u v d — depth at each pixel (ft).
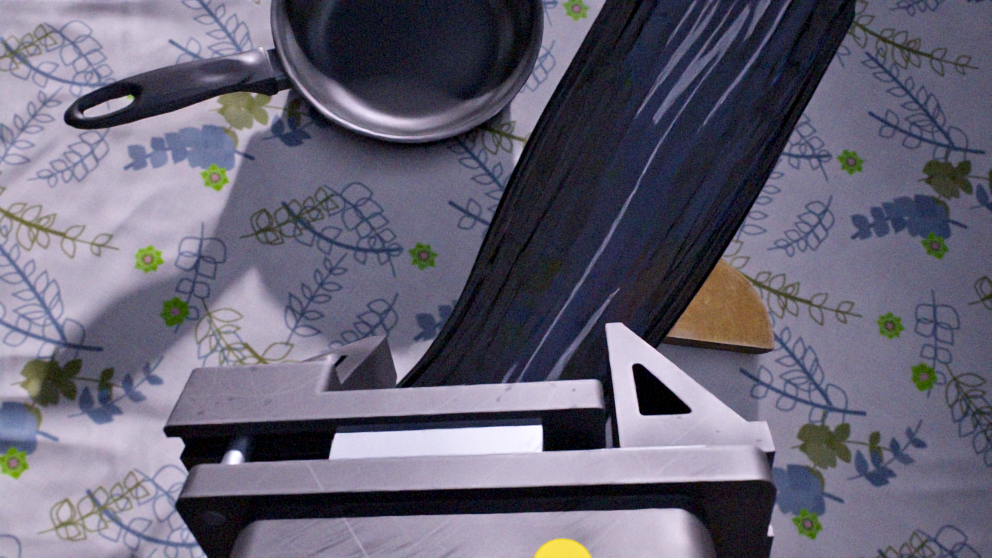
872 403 1.800
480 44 1.902
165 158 1.808
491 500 0.414
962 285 1.874
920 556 1.737
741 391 1.786
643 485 0.399
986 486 1.779
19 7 1.860
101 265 1.749
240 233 1.784
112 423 1.682
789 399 1.790
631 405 0.549
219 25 1.884
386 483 0.416
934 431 1.797
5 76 1.823
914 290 1.863
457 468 0.419
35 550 1.621
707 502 0.406
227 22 1.887
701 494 0.402
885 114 1.953
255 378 0.498
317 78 1.829
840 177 1.910
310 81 1.801
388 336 1.759
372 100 1.857
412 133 1.799
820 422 1.783
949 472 1.779
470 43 1.900
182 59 1.860
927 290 1.865
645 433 0.525
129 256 1.757
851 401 1.798
